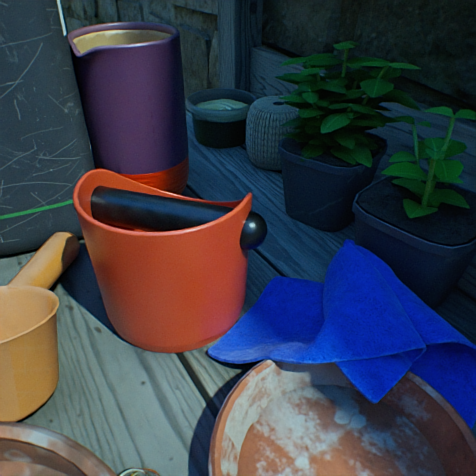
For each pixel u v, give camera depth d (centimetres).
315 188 39.3
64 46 32.7
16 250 37.8
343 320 26.0
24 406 23.9
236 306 30.7
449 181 27.3
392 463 23.4
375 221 30.2
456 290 35.3
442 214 30.5
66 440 14.2
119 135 37.8
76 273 36.9
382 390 24.1
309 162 37.8
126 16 114.9
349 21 54.0
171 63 36.7
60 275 34.1
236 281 29.1
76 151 35.9
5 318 28.8
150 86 36.0
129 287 26.3
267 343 30.0
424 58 45.7
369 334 25.7
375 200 32.0
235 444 23.6
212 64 83.9
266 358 26.1
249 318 32.3
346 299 27.4
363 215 30.9
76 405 26.9
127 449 24.7
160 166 40.4
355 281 28.4
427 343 26.7
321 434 24.7
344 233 41.7
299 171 39.3
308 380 27.2
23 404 23.8
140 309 27.3
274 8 63.4
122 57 34.0
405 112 45.3
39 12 29.6
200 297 27.2
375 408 26.0
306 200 40.9
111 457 24.3
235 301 30.2
